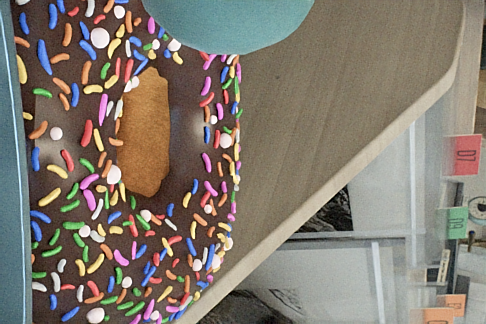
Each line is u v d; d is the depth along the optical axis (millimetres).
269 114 474
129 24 139
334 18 521
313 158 443
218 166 187
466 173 665
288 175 438
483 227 3481
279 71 498
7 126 90
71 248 133
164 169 183
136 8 142
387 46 491
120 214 139
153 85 180
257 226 419
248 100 486
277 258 493
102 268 140
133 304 154
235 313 568
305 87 483
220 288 405
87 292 141
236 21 70
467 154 643
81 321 147
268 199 430
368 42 498
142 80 179
